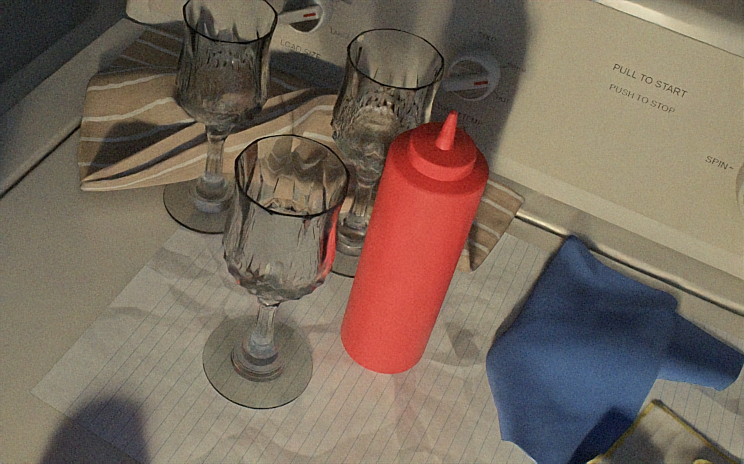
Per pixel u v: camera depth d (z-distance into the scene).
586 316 0.602
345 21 0.750
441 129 0.490
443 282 0.530
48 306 0.601
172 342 0.586
